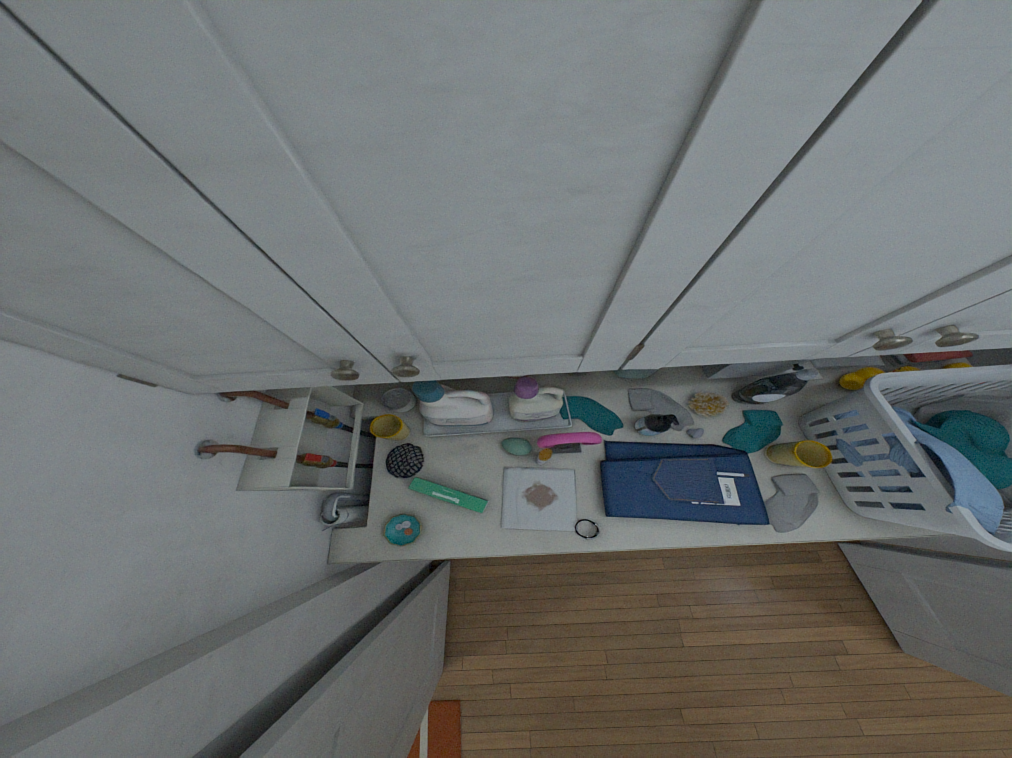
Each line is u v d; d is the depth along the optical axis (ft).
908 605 4.190
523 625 4.701
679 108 0.510
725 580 4.859
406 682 3.124
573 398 3.182
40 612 1.065
